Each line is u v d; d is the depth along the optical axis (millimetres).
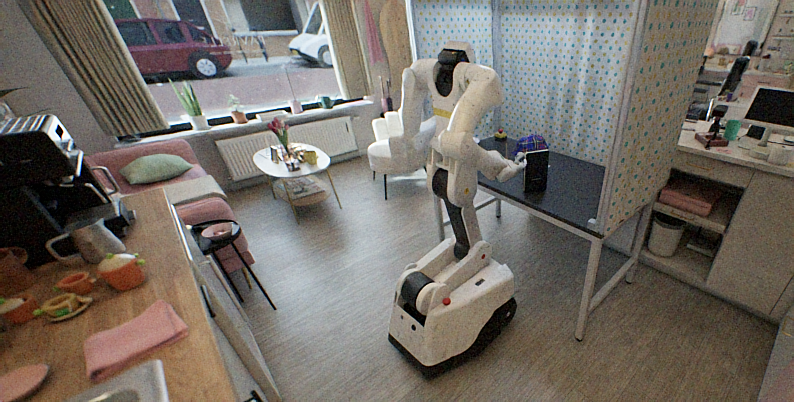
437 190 1490
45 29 2164
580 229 1509
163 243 1036
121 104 2516
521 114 2392
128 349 690
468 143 1070
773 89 1717
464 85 1230
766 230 1748
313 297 2133
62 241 956
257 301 2102
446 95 1313
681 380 1660
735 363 1742
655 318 1997
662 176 1772
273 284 2233
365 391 1605
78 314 792
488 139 2519
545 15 1981
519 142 2159
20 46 2242
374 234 2742
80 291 836
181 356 696
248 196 3298
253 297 2131
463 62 1247
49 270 926
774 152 1609
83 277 840
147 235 1072
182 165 2563
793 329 1478
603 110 1958
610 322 1970
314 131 3644
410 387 1623
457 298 1594
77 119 2526
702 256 2338
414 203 3190
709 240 2504
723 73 4519
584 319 1746
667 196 2099
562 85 2079
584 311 1720
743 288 1944
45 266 940
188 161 2863
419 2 1809
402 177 3693
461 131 1052
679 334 1898
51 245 944
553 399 1576
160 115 2679
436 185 1482
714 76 4903
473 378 1664
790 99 1667
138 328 743
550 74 2101
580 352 1795
